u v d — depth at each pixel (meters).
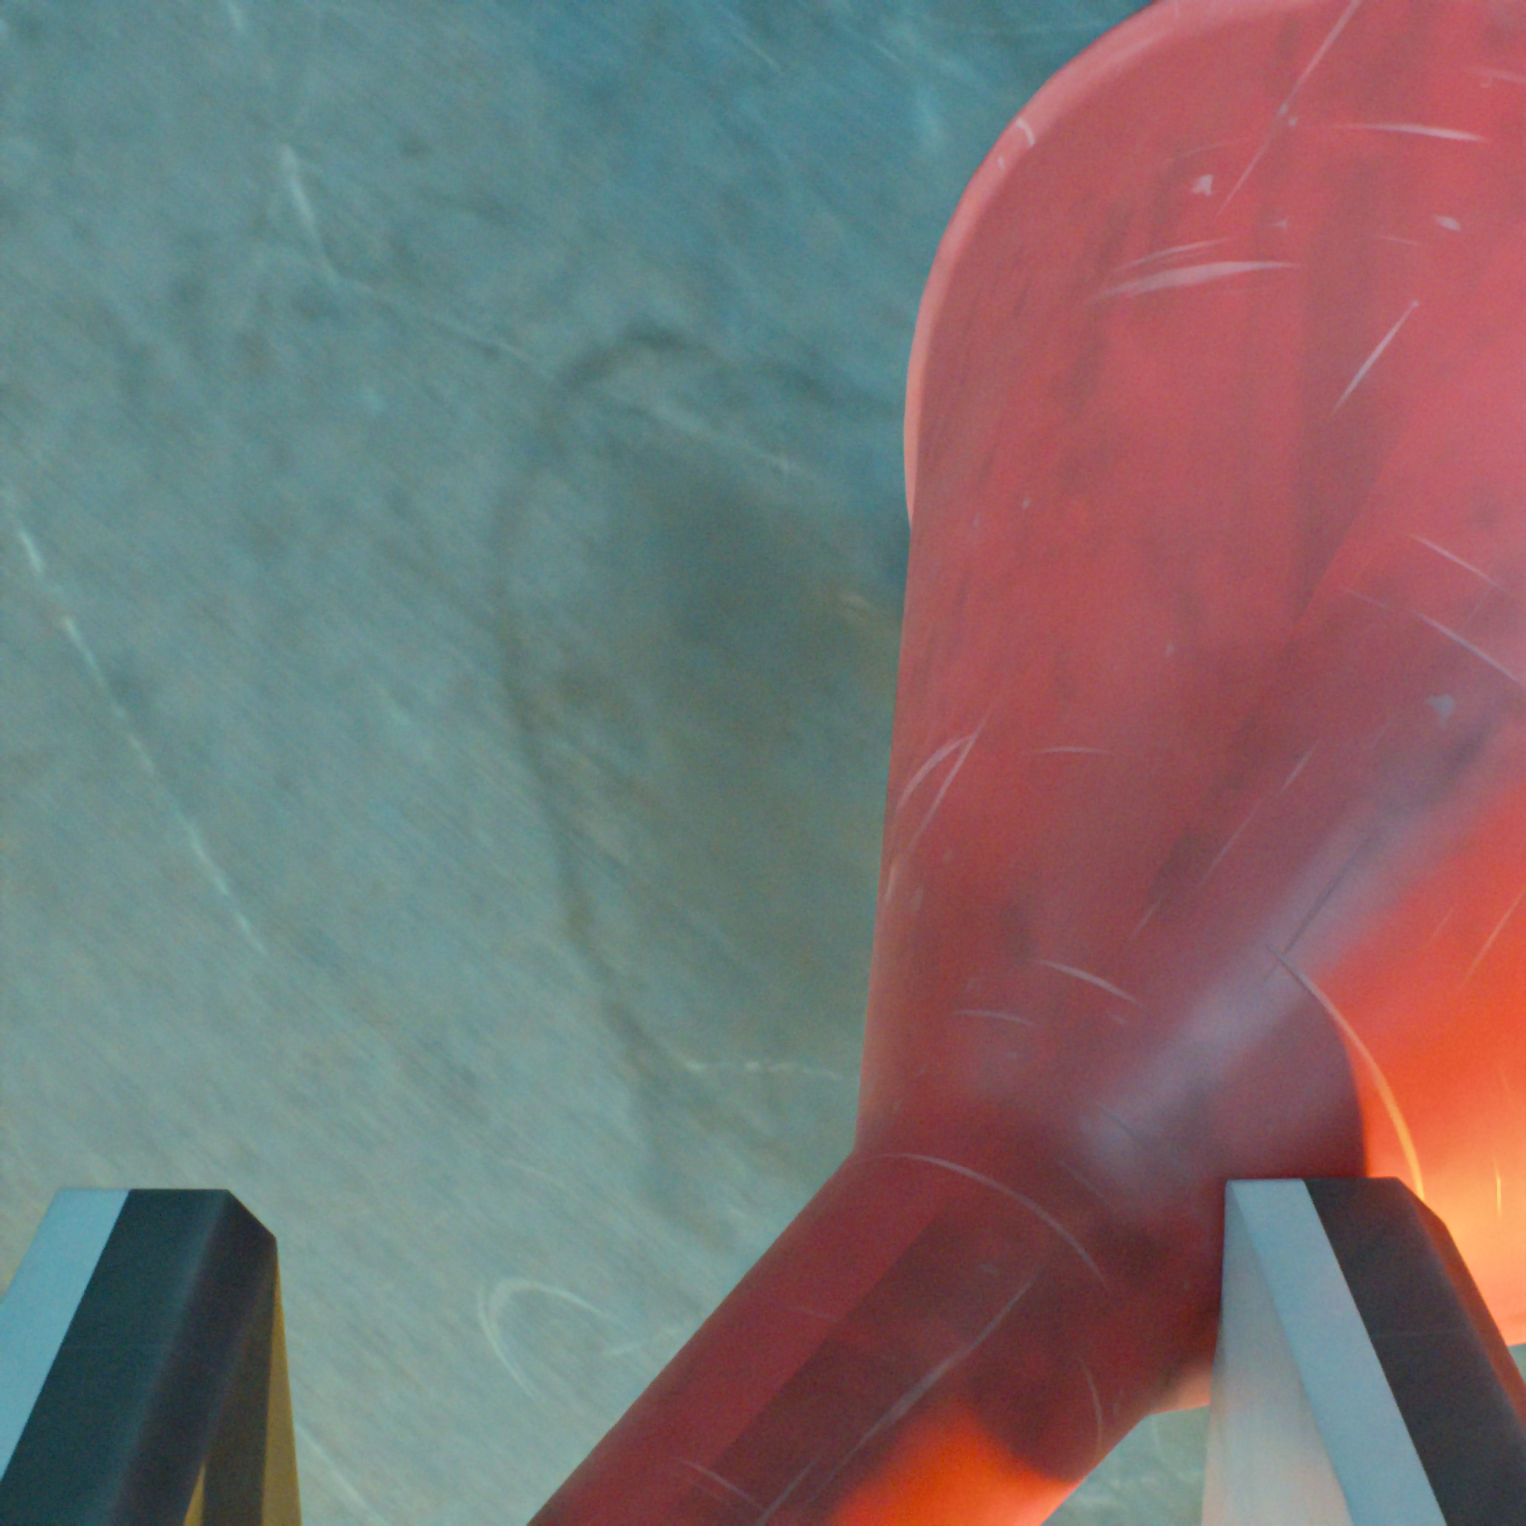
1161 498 0.149
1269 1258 0.127
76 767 0.284
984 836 0.146
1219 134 0.158
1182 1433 0.239
